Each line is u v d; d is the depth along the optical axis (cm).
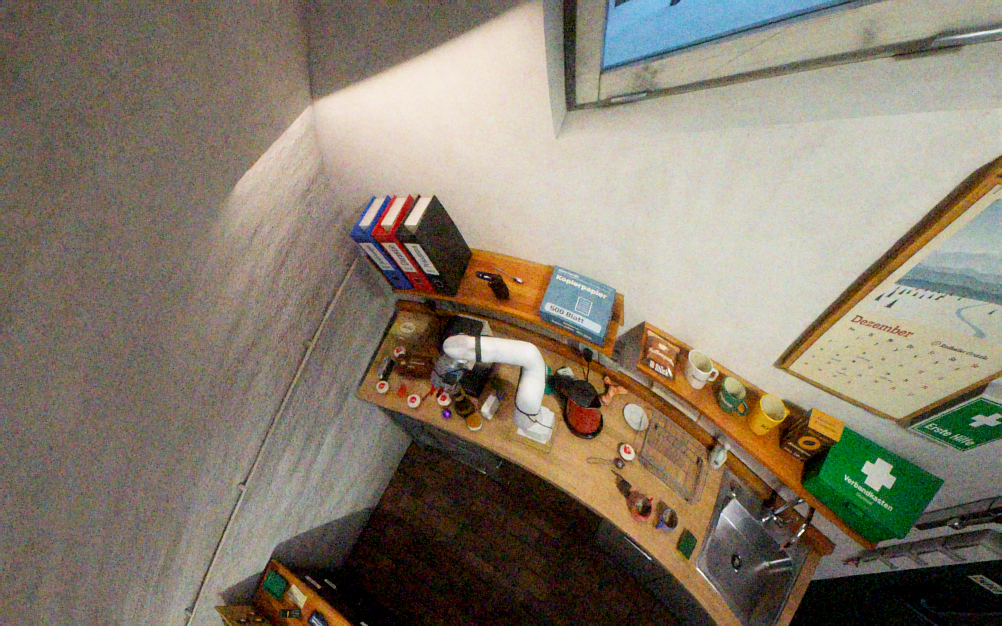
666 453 61.0
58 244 23.9
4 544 52.4
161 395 80.3
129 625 141.5
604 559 142.8
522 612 183.5
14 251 18.7
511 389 106.8
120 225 30.4
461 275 68.4
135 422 76.8
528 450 107.3
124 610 131.9
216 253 57.5
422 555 230.8
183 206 37.1
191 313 67.9
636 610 128.8
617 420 75.3
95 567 96.2
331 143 34.3
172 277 52.9
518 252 49.0
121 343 54.1
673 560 67.3
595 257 26.2
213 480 136.3
